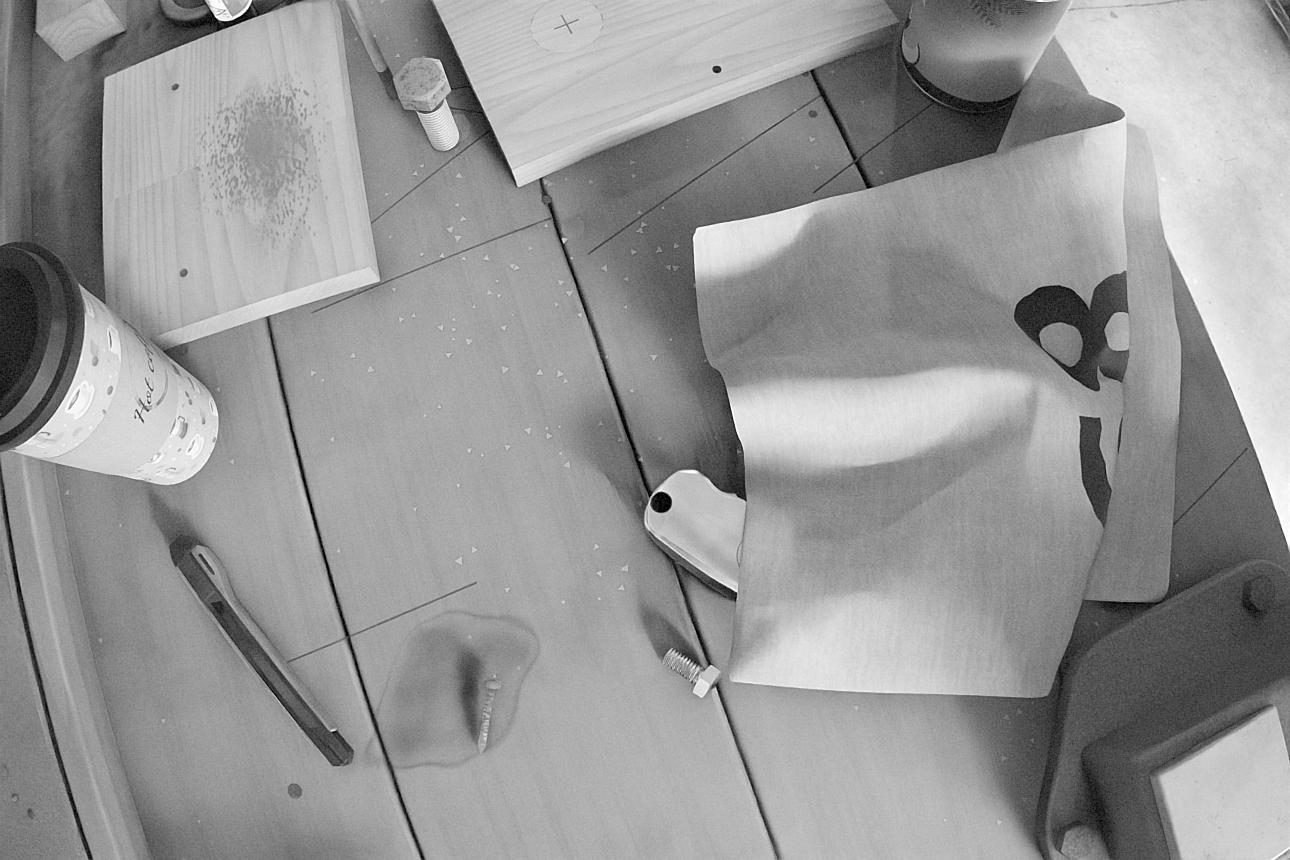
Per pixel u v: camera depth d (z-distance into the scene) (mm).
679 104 462
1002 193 420
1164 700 391
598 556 429
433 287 459
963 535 395
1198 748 324
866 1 472
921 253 452
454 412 445
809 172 469
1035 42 409
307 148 458
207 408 432
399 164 475
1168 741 335
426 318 456
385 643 421
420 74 418
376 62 448
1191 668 394
